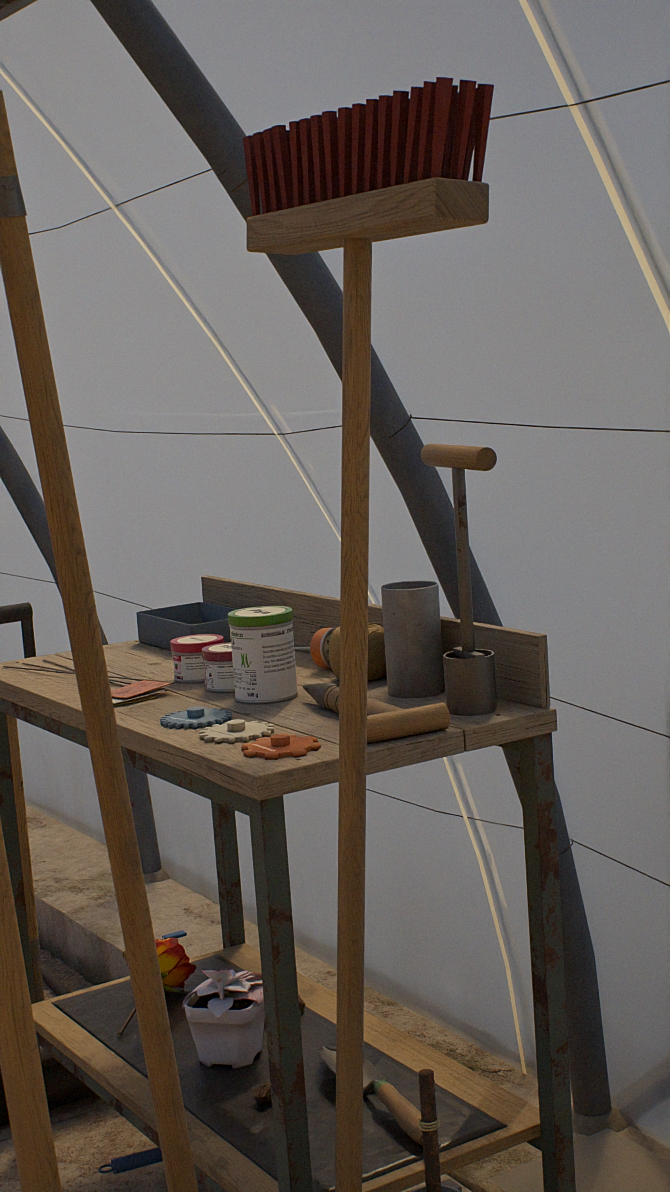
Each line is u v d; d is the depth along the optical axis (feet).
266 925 5.917
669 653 6.710
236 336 8.013
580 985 8.182
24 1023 4.647
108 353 9.372
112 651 8.429
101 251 8.467
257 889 5.938
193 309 8.147
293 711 6.741
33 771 14.814
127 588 11.529
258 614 6.925
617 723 7.307
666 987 7.788
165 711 6.913
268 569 9.427
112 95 7.235
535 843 6.552
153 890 12.465
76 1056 7.812
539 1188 7.753
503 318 6.264
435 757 6.168
